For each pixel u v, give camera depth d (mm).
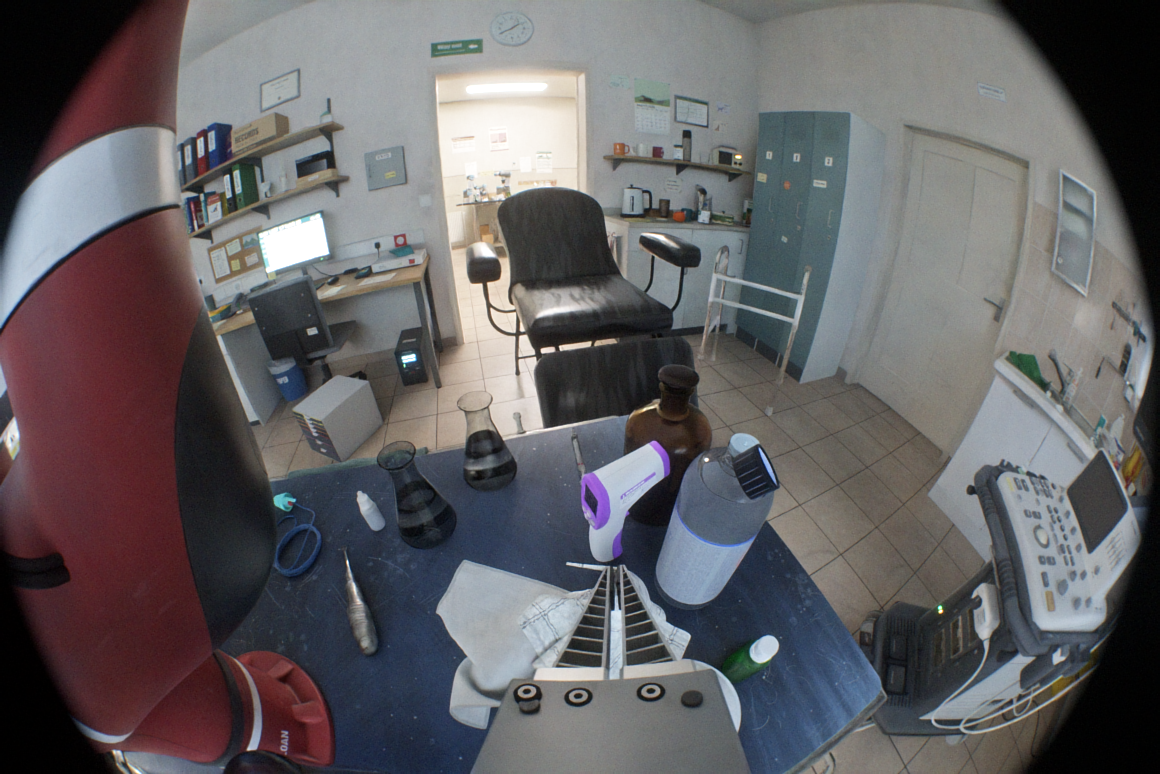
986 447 888
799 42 1384
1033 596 171
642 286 2339
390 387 2208
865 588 960
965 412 1273
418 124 1720
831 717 212
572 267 1628
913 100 887
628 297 1324
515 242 1607
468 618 350
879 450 1572
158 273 54
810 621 316
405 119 1671
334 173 1608
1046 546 204
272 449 1680
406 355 2083
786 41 1478
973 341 1175
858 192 1422
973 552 892
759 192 2033
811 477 1470
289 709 198
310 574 373
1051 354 537
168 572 56
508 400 2053
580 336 1224
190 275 74
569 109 5302
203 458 78
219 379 93
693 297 2500
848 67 1170
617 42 1665
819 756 198
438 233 2185
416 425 1872
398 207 1997
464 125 5007
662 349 1184
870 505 1279
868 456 1544
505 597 376
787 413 1891
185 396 72
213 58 711
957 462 1064
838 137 1268
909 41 610
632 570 404
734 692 260
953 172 939
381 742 218
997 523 335
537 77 3876
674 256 1298
